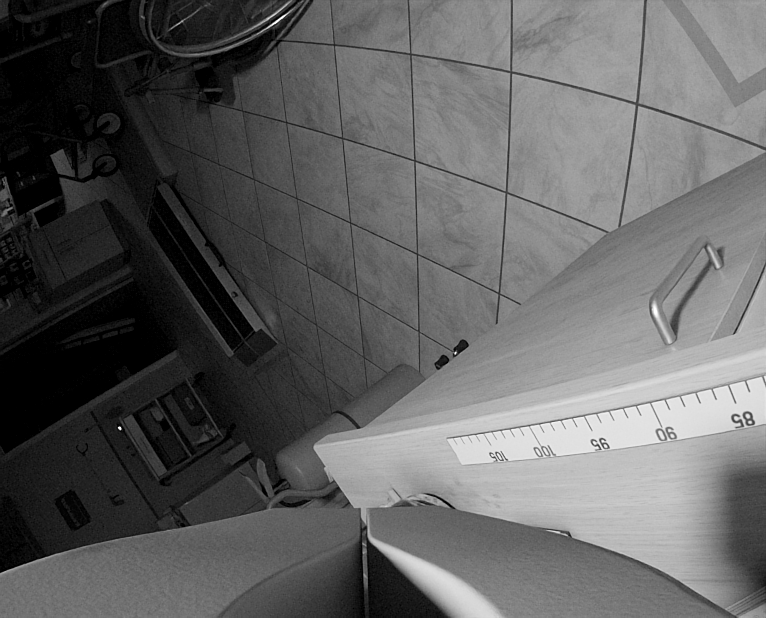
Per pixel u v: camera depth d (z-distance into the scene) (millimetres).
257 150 2168
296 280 2445
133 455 4421
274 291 2677
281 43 1717
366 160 1703
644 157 1026
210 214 2846
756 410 214
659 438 270
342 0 1418
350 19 1437
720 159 895
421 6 1241
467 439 412
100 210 4514
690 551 284
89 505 4219
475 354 745
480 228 1488
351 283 2115
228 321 3257
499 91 1218
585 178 1165
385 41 1390
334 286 2222
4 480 3889
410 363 2075
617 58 956
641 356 354
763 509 230
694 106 884
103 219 4509
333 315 2343
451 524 67
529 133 1218
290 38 1670
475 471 428
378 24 1374
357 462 601
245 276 2870
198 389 5007
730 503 247
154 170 2891
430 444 460
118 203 4334
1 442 6828
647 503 298
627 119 1012
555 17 1006
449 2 1177
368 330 2188
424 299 1826
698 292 390
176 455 4370
